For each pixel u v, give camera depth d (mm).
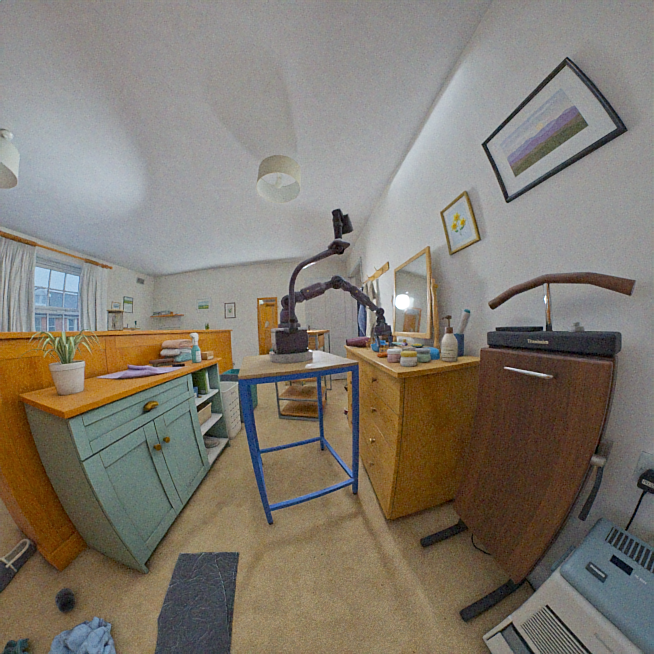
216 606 211
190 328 3307
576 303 277
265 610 239
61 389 282
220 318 3376
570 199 229
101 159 547
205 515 609
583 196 191
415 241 1142
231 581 318
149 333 959
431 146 742
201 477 798
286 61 408
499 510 302
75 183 571
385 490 653
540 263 376
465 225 673
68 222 856
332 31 278
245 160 1049
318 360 914
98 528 215
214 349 1949
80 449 237
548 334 289
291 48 346
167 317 3246
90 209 887
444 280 902
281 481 953
